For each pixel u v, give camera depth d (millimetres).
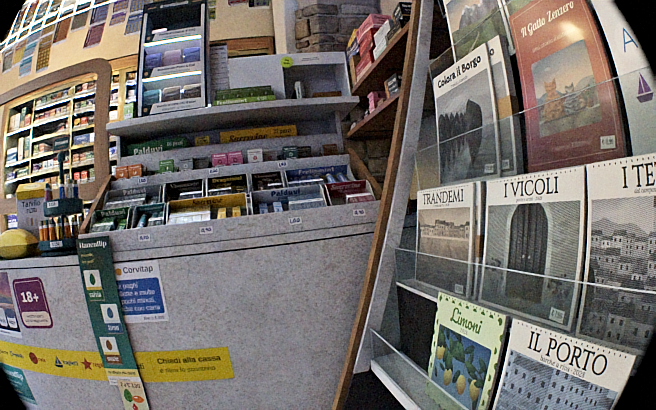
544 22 385
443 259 617
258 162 1056
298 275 809
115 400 706
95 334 704
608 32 253
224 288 777
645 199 211
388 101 1332
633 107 244
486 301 490
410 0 1511
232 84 1103
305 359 805
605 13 245
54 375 668
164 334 745
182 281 759
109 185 938
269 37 2521
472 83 590
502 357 394
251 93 1083
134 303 734
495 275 477
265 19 2539
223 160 1037
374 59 1480
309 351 807
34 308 670
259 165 1033
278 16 2233
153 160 1077
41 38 1153
